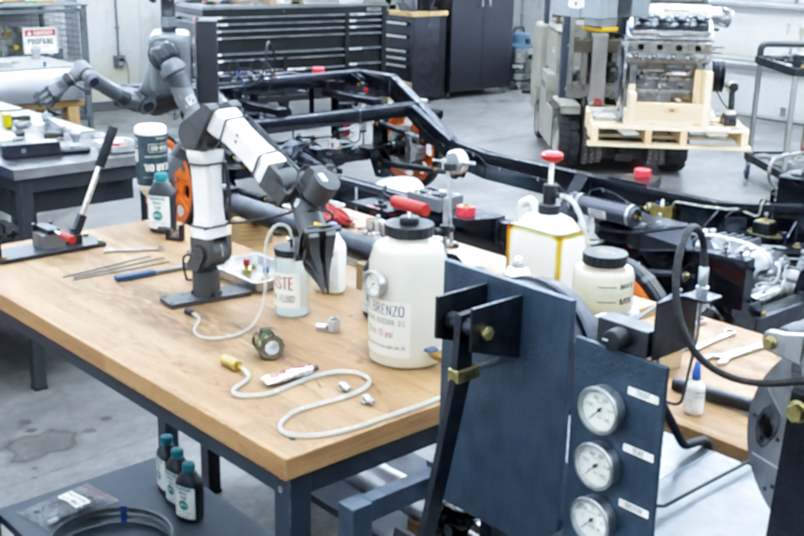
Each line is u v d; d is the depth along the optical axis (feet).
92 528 9.748
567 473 5.432
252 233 10.247
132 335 7.577
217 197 8.048
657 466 5.016
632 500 5.158
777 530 5.020
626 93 23.070
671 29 22.062
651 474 5.048
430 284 6.956
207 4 31.135
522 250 8.625
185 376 6.916
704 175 27.150
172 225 10.025
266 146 7.647
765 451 5.152
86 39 30.447
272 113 21.189
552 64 29.565
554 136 27.768
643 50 22.329
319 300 8.359
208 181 7.969
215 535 9.672
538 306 5.373
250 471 6.385
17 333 15.915
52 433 12.866
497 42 38.979
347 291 8.578
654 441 5.000
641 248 13.834
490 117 34.758
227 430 6.265
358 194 18.724
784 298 15.361
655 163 26.767
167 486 10.118
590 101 25.787
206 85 15.818
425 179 24.564
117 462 12.211
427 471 6.219
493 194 24.781
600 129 26.462
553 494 5.528
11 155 13.612
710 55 22.310
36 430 12.934
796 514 4.933
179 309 8.101
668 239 13.923
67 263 9.119
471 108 36.394
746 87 35.620
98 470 12.028
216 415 6.381
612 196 19.348
